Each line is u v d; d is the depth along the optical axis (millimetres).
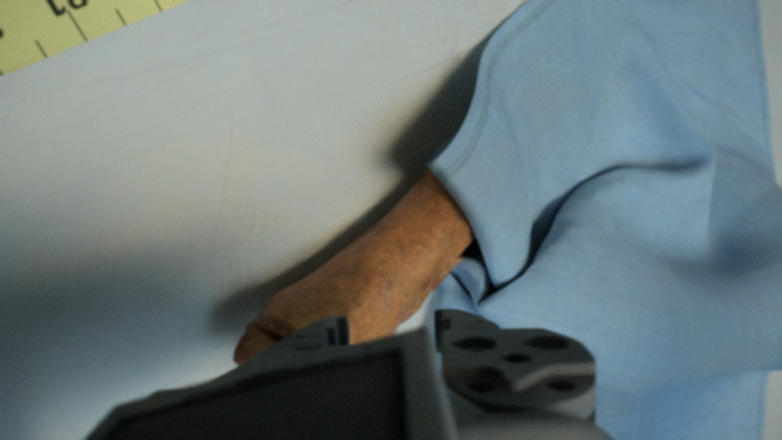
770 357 289
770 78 395
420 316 253
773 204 323
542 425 62
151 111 196
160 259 198
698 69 350
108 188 190
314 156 226
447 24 257
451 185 213
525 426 62
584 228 267
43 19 179
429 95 253
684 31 342
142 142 194
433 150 255
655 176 300
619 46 303
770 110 396
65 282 184
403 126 247
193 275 204
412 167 249
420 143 251
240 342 191
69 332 185
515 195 233
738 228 320
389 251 210
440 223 220
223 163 208
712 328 270
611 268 261
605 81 307
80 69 185
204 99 204
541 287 237
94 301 188
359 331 197
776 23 397
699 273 292
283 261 221
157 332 198
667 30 334
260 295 216
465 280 246
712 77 357
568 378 76
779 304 282
